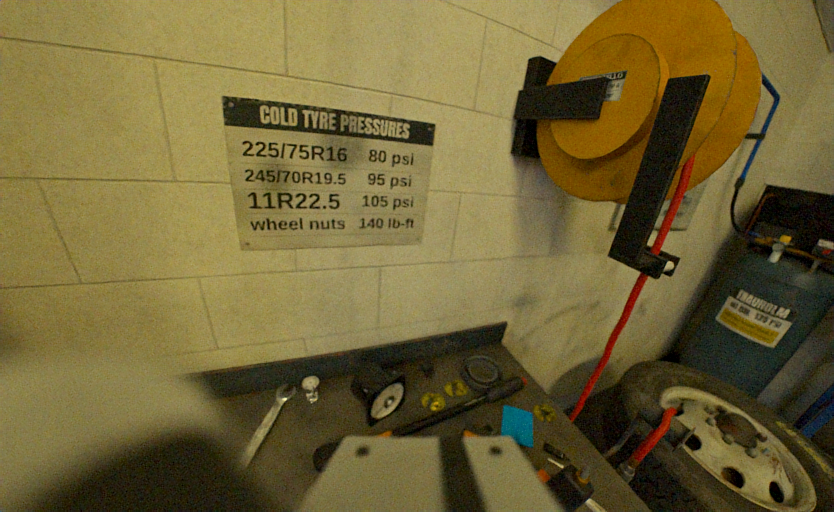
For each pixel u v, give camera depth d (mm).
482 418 641
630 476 539
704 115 328
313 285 619
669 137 335
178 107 391
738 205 1627
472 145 643
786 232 1383
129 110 365
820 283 1215
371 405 555
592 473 531
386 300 722
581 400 627
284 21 404
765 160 1552
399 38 485
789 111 1437
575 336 1278
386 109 531
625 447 788
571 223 913
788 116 1459
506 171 714
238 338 590
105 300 445
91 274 421
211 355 578
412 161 595
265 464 470
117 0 312
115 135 368
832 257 1137
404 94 533
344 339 717
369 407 555
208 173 446
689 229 1393
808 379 1546
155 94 371
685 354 1850
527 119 602
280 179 499
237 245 514
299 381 650
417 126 567
